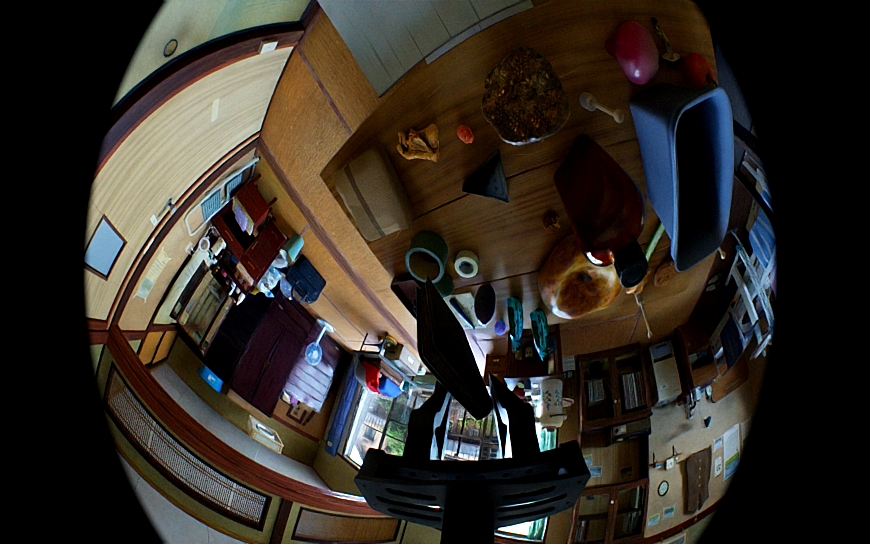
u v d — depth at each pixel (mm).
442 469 96
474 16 179
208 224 1184
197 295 1134
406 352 2725
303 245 1947
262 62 566
